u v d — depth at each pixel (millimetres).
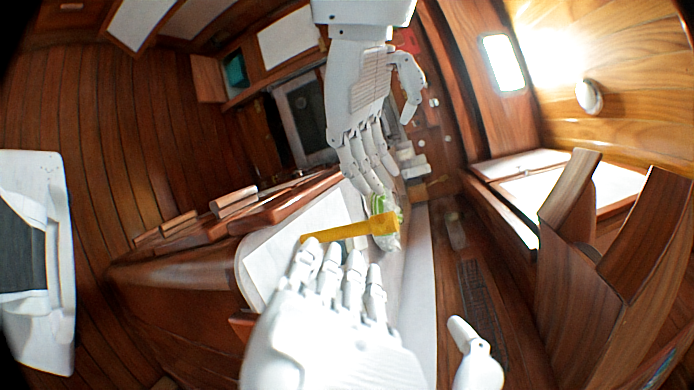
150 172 784
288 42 1051
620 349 126
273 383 53
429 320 593
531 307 461
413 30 1366
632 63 304
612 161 618
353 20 130
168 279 252
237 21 965
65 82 279
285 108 1187
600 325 163
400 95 1435
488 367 88
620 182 431
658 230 102
